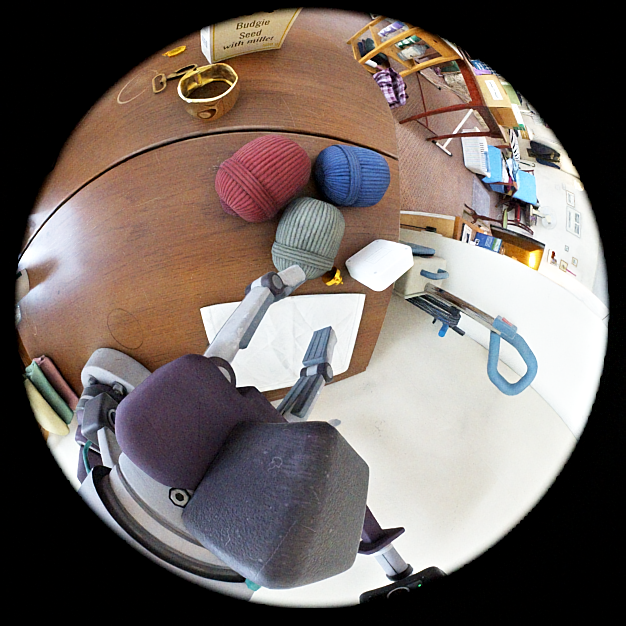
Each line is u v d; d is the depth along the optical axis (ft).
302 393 0.237
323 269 0.549
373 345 1.147
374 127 0.488
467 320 1.715
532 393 0.678
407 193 3.287
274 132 0.411
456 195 3.883
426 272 1.271
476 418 0.796
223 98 0.218
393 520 0.380
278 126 0.401
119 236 0.346
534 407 0.541
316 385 0.254
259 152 0.319
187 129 0.284
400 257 0.579
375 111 0.440
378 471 0.677
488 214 5.238
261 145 0.316
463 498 0.325
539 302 0.730
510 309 1.111
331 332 0.392
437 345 1.638
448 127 2.500
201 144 0.341
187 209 0.437
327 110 0.406
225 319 0.650
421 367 1.387
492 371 0.824
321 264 0.532
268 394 0.986
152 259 0.451
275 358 0.836
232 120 0.332
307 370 0.310
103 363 0.379
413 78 1.382
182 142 0.306
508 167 2.367
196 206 0.446
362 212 0.679
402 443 0.812
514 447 0.397
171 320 0.577
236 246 0.567
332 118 0.431
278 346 0.808
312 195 0.577
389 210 0.719
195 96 0.208
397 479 0.607
